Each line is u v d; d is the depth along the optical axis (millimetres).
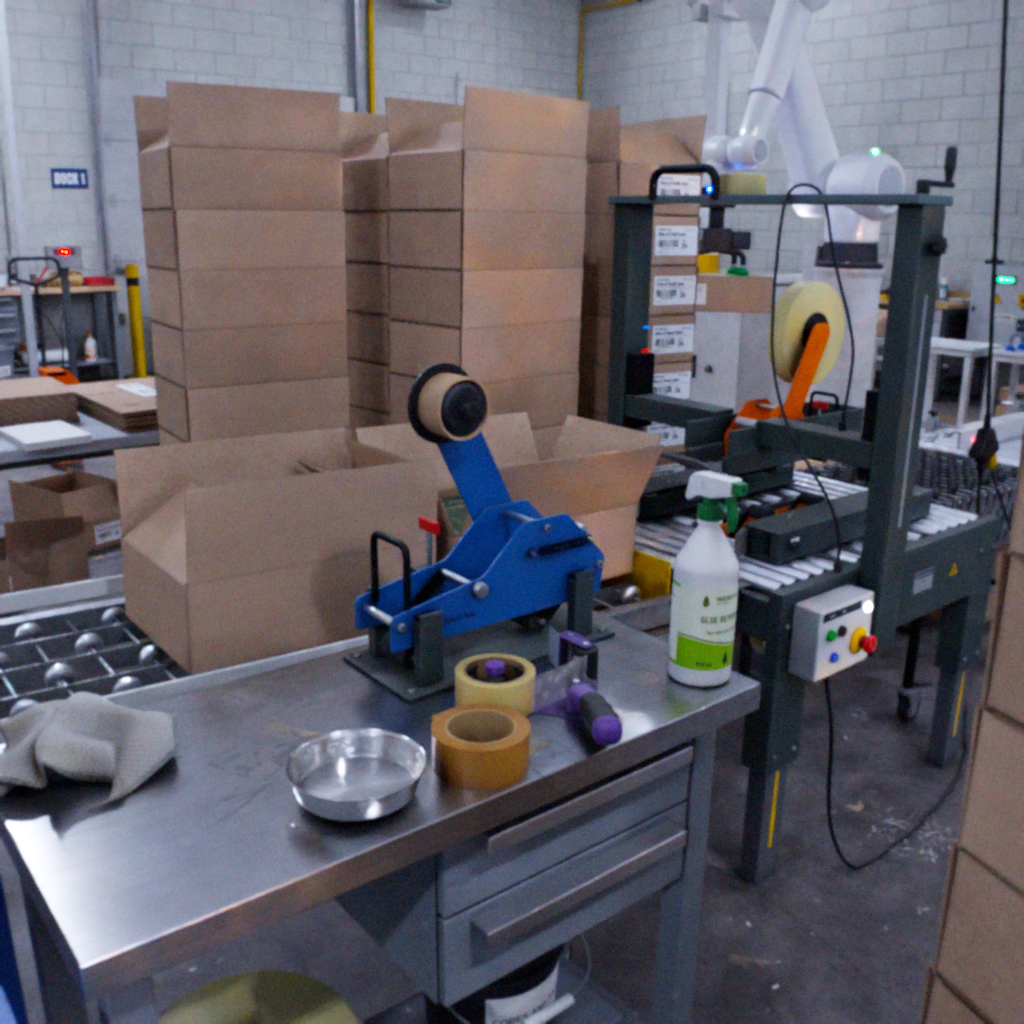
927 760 2814
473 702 1232
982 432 2795
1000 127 2500
